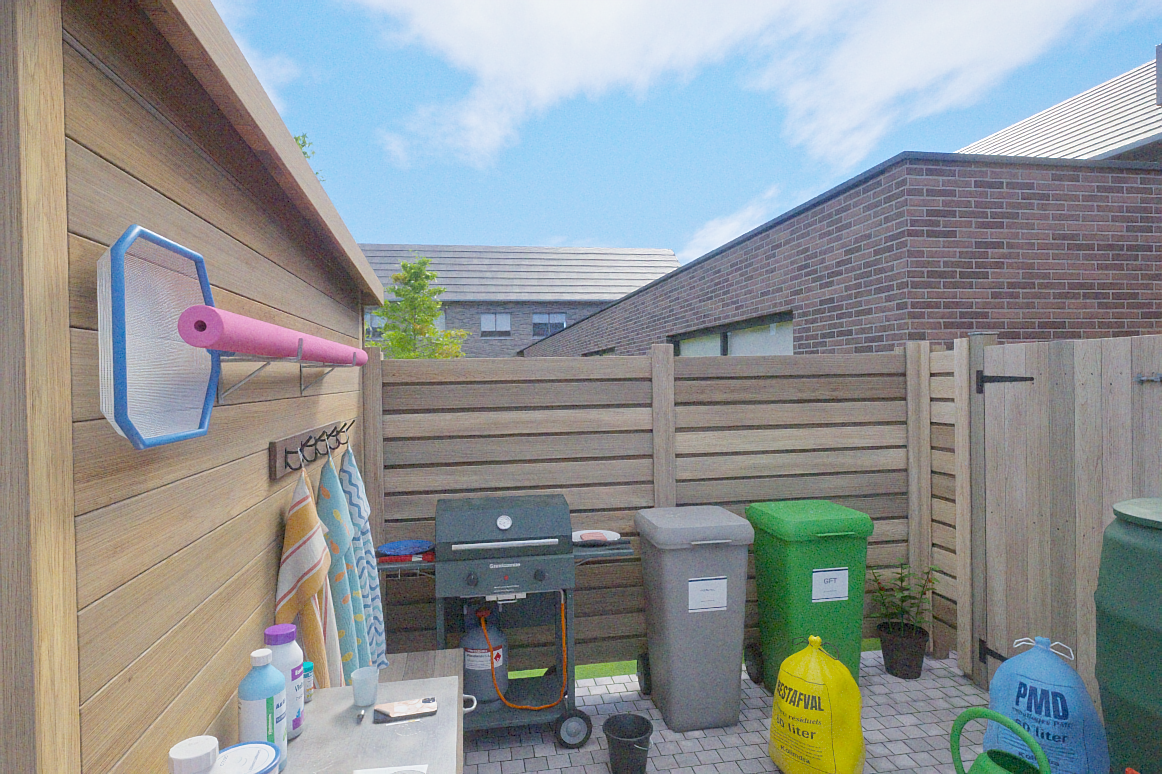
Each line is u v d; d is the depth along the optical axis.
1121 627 2.030
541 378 3.474
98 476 0.912
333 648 1.820
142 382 1.015
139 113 1.049
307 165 1.761
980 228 4.037
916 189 3.959
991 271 4.053
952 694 3.383
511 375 3.447
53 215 0.823
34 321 0.783
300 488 1.785
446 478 3.393
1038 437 3.066
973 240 4.029
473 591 2.843
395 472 3.349
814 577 3.130
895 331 4.067
